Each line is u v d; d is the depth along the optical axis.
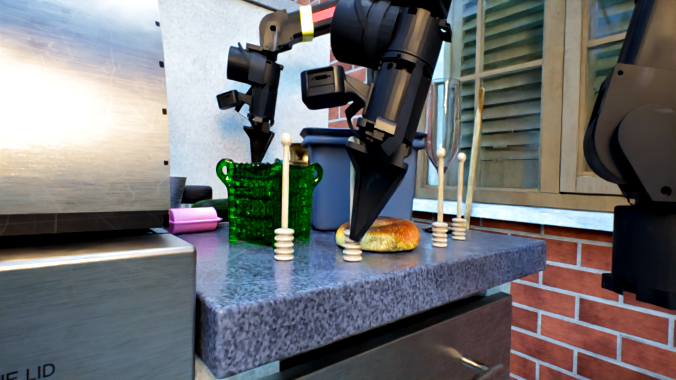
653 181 0.250
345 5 0.383
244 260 0.359
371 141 0.330
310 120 1.075
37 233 0.221
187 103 0.848
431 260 0.387
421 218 1.657
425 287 0.361
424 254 0.418
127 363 0.211
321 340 0.278
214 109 0.889
